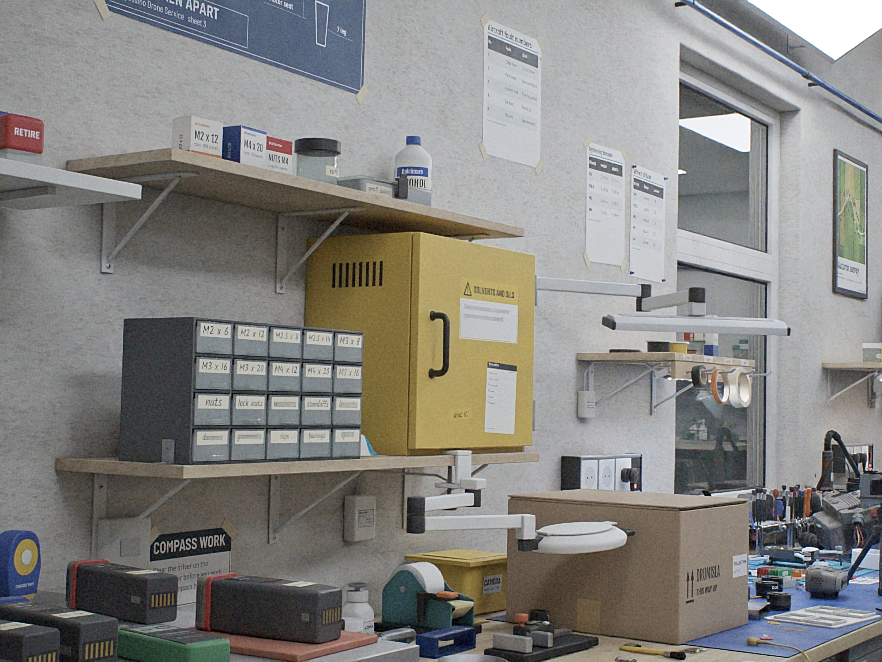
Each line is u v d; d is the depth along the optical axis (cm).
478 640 236.8
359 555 258.9
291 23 244.3
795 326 463.2
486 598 265.5
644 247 362.8
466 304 244.4
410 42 275.0
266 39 238.7
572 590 248.2
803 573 334.0
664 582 237.6
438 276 237.1
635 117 359.6
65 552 200.5
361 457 223.0
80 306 203.5
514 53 308.5
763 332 283.7
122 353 210.2
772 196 463.4
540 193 317.6
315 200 224.7
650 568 239.3
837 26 445.3
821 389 479.6
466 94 291.9
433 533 279.5
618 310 350.0
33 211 196.5
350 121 258.3
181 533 220.0
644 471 361.4
